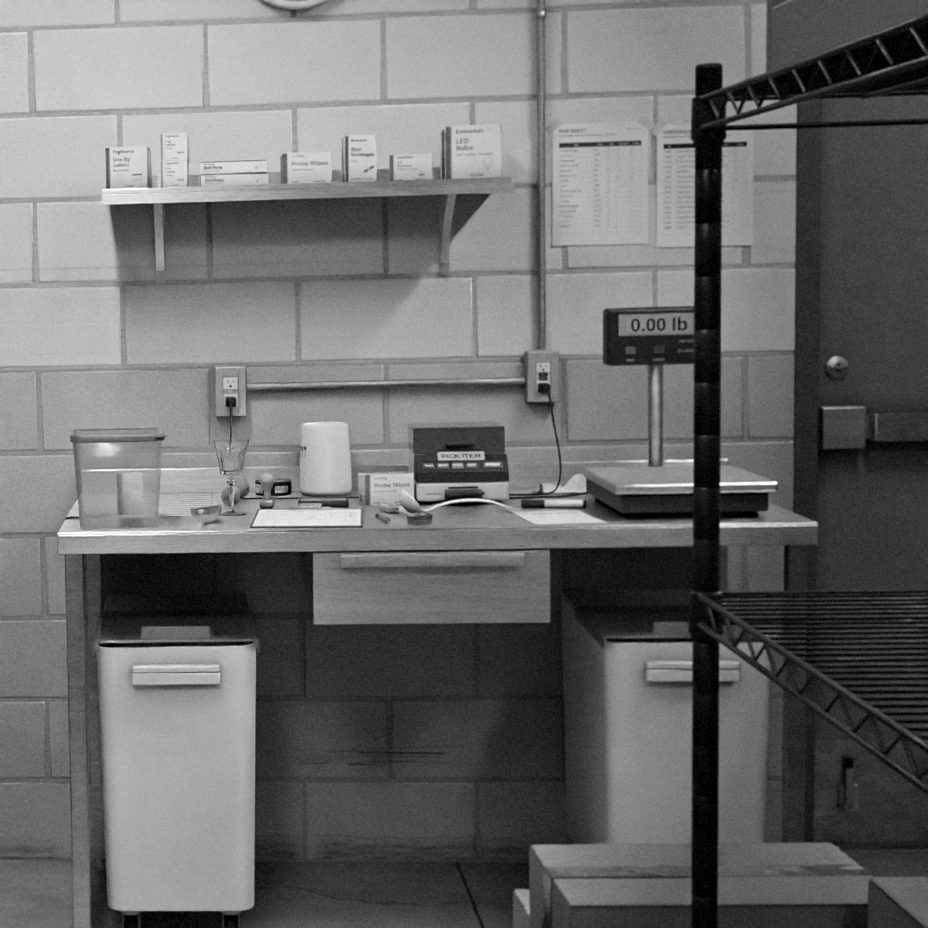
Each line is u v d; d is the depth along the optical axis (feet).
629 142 15.620
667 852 8.988
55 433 16.269
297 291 15.984
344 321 15.964
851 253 15.894
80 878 14.154
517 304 15.824
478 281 15.837
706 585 6.495
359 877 15.937
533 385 15.739
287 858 16.410
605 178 15.662
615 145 15.632
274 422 16.092
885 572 16.096
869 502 16.057
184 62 15.896
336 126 15.829
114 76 15.958
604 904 8.289
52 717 16.488
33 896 15.666
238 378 15.954
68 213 16.096
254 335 16.044
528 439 15.916
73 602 13.977
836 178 15.853
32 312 16.197
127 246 16.075
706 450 6.456
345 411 16.030
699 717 6.545
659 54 15.547
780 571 15.818
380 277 15.912
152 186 15.996
